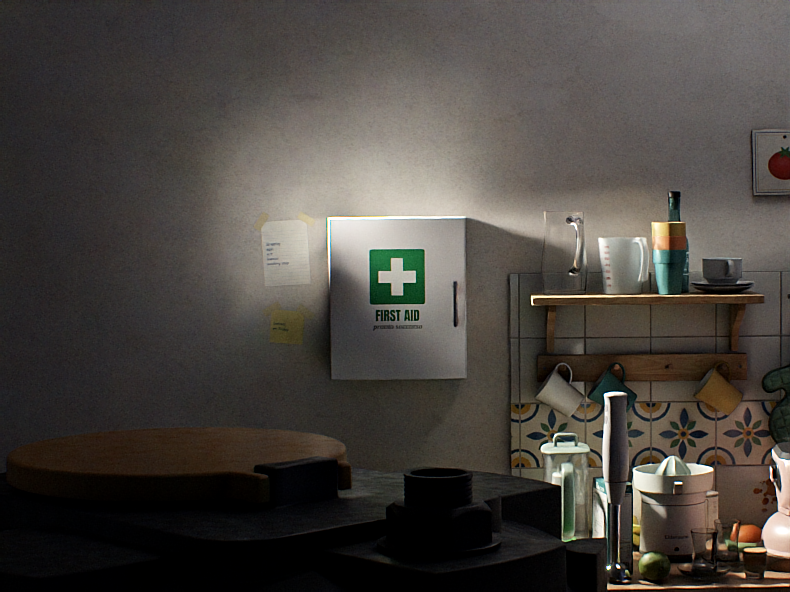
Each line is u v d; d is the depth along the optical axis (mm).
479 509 2218
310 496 2437
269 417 4087
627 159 4075
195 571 2180
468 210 4071
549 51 4055
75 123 4033
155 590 2149
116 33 4024
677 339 4093
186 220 4054
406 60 4047
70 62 4025
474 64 4052
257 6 4029
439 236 3936
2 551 2211
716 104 4073
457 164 4064
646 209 4083
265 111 4044
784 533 3604
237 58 4035
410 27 4042
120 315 4063
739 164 4083
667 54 4063
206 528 2238
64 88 4028
